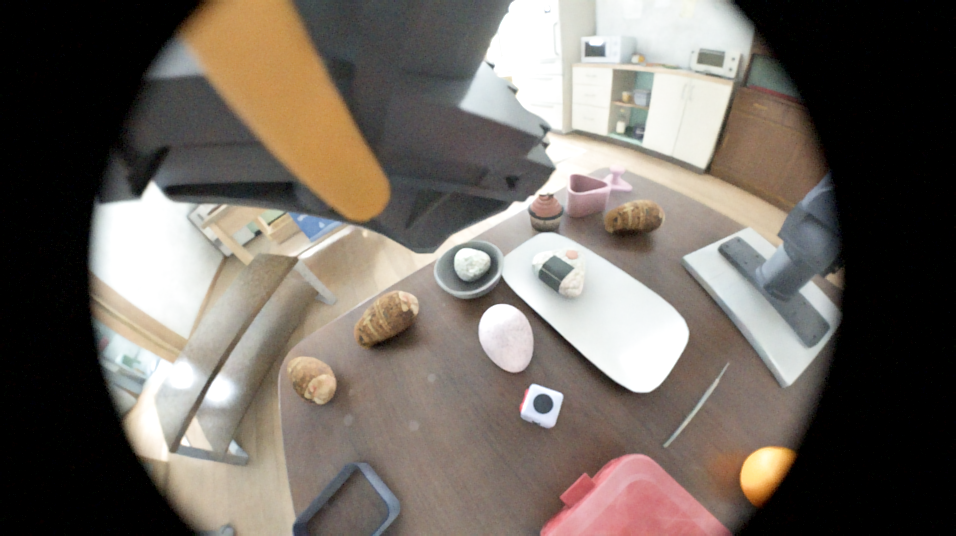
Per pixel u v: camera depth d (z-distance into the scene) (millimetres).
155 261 1394
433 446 207
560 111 2402
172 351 1263
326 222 1636
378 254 1705
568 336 243
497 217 1688
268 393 1060
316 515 163
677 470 134
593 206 381
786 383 124
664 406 176
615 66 1616
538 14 1731
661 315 229
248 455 804
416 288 365
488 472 181
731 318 202
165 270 1502
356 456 209
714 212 327
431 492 176
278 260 1183
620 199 408
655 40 1445
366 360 294
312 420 244
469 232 1637
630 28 1553
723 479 110
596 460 165
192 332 1594
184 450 508
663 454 148
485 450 196
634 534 89
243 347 1139
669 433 158
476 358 267
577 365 233
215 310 1023
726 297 212
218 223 1121
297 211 55
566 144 2420
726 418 143
